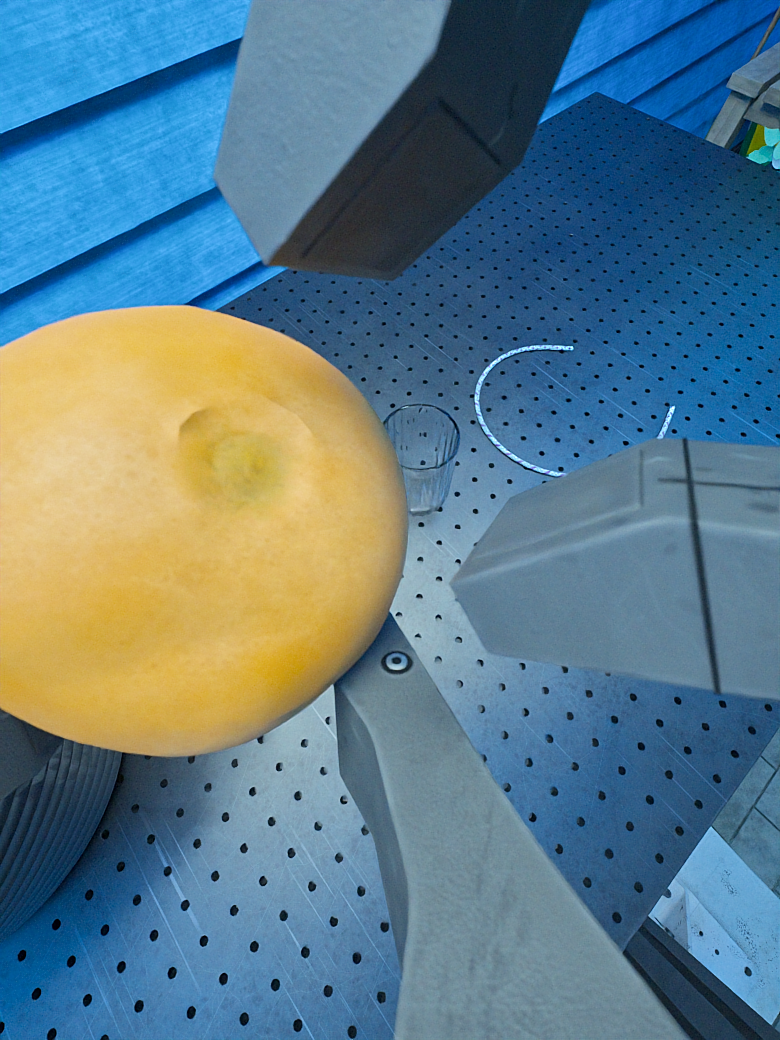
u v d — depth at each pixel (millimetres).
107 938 296
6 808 213
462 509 423
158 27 424
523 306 535
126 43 416
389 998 280
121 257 544
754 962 515
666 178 636
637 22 883
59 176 452
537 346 502
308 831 319
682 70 1134
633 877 303
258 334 58
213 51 473
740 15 1130
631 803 321
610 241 582
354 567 54
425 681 70
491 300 541
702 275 550
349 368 508
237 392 50
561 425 461
